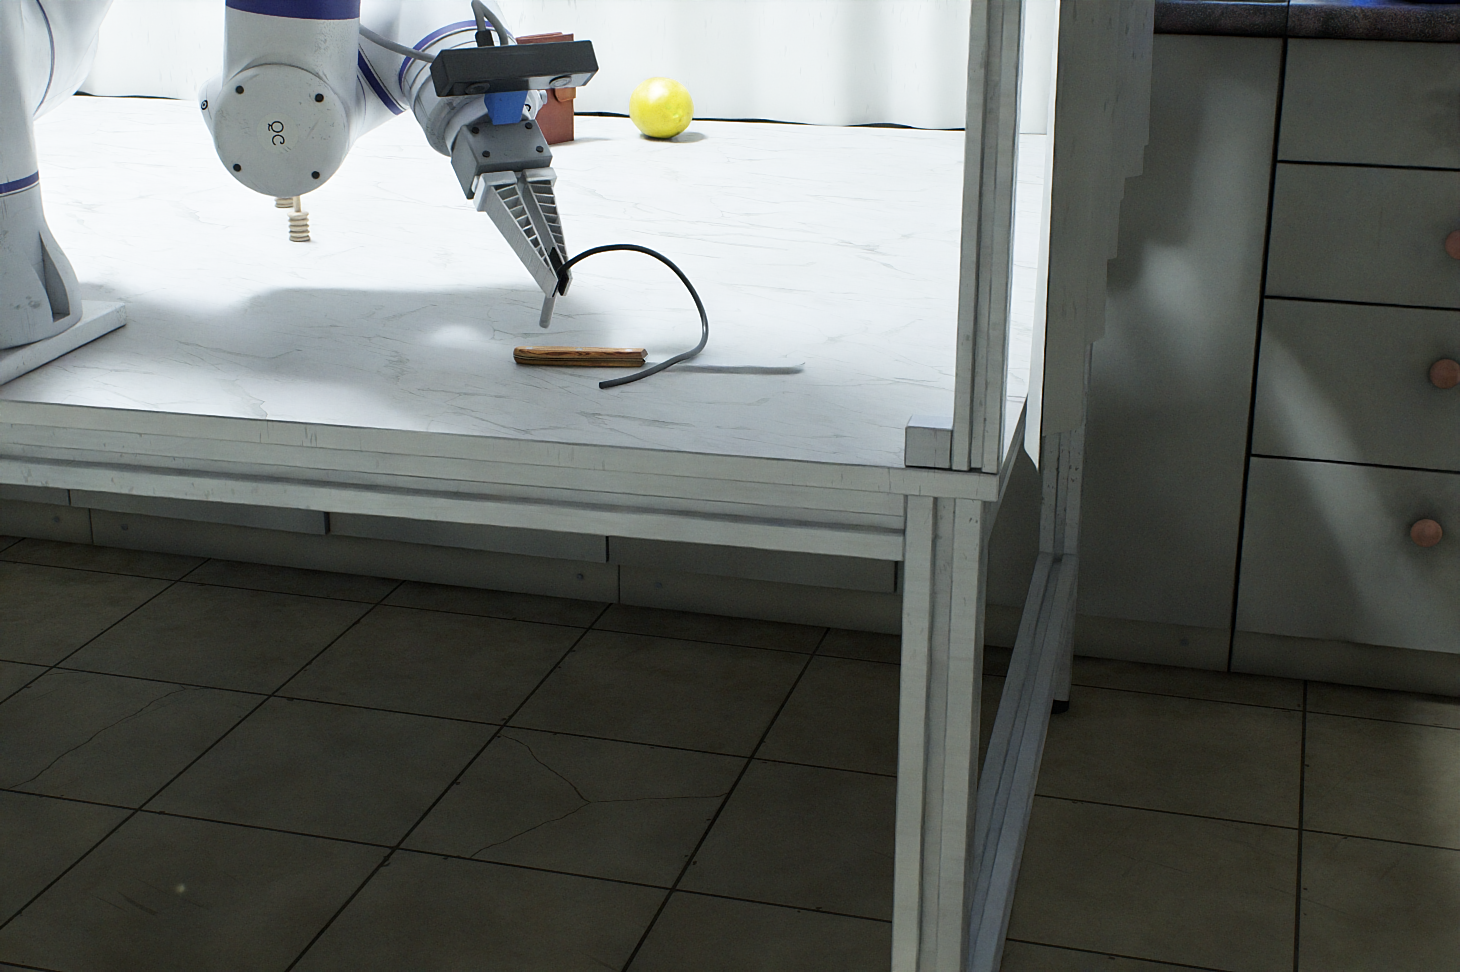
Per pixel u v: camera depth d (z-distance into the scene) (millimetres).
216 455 1401
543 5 2592
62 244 1884
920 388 1444
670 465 1314
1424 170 2459
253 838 2339
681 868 2277
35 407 1411
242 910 2190
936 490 1278
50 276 1514
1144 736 2594
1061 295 1317
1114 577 2729
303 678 2755
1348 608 2654
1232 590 2690
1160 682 2749
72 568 3137
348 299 1687
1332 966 2092
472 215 2013
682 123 2410
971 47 1186
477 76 1504
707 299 1690
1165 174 2544
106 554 3194
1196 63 2492
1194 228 2555
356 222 1980
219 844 2326
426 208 2045
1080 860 2296
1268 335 2572
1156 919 2177
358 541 3094
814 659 2818
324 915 2181
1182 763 2523
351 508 1390
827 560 2836
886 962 2097
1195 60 2492
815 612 2922
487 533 2971
